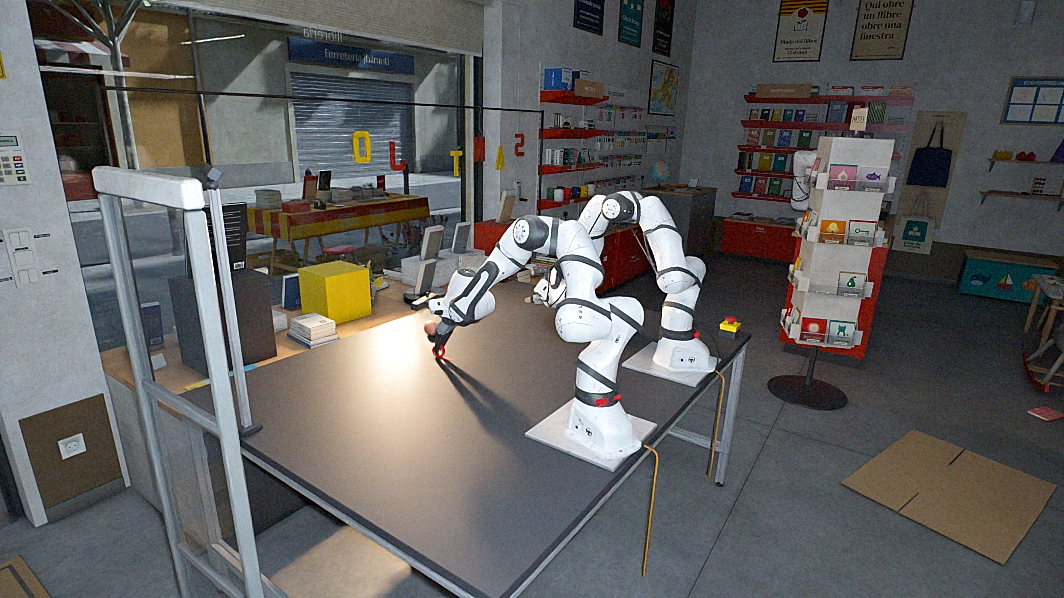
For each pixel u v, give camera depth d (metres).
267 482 2.159
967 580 2.093
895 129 6.256
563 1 4.624
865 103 6.326
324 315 2.835
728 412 2.513
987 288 5.781
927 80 6.000
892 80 6.175
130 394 2.202
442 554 1.127
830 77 6.501
